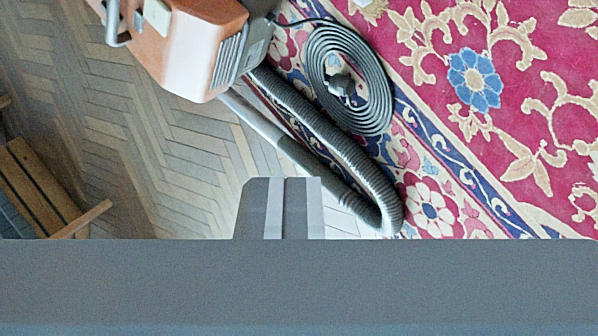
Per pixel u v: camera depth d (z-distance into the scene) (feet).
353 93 4.841
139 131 7.720
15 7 8.599
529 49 3.680
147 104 7.261
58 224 10.387
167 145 7.382
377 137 4.880
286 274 0.372
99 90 7.971
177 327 0.337
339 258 0.384
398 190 4.989
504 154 4.137
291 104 5.185
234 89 5.825
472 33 3.891
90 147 9.031
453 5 3.893
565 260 0.382
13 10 8.692
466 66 4.030
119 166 8.629
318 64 4.924
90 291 0.360
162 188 8.014
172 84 4.916
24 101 10.048
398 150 4.788
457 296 0.355
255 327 0.336
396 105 4.593
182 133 7.008
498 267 0.377
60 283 0.366
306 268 0.377
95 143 8.840
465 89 4.115
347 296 0.355
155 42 4.730
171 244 0.397
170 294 0.358
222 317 0.342
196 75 4.766
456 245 0.395
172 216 8.186
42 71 8.974
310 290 0.360
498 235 4.489
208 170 6.987
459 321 0.338
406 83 4.434
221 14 4.384
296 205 0.547
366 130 4.891
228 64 4.759
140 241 0.400
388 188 4.932
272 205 0.547
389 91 4.543
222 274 0.372
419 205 4.903
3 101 10.385
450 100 4.239
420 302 0.351
